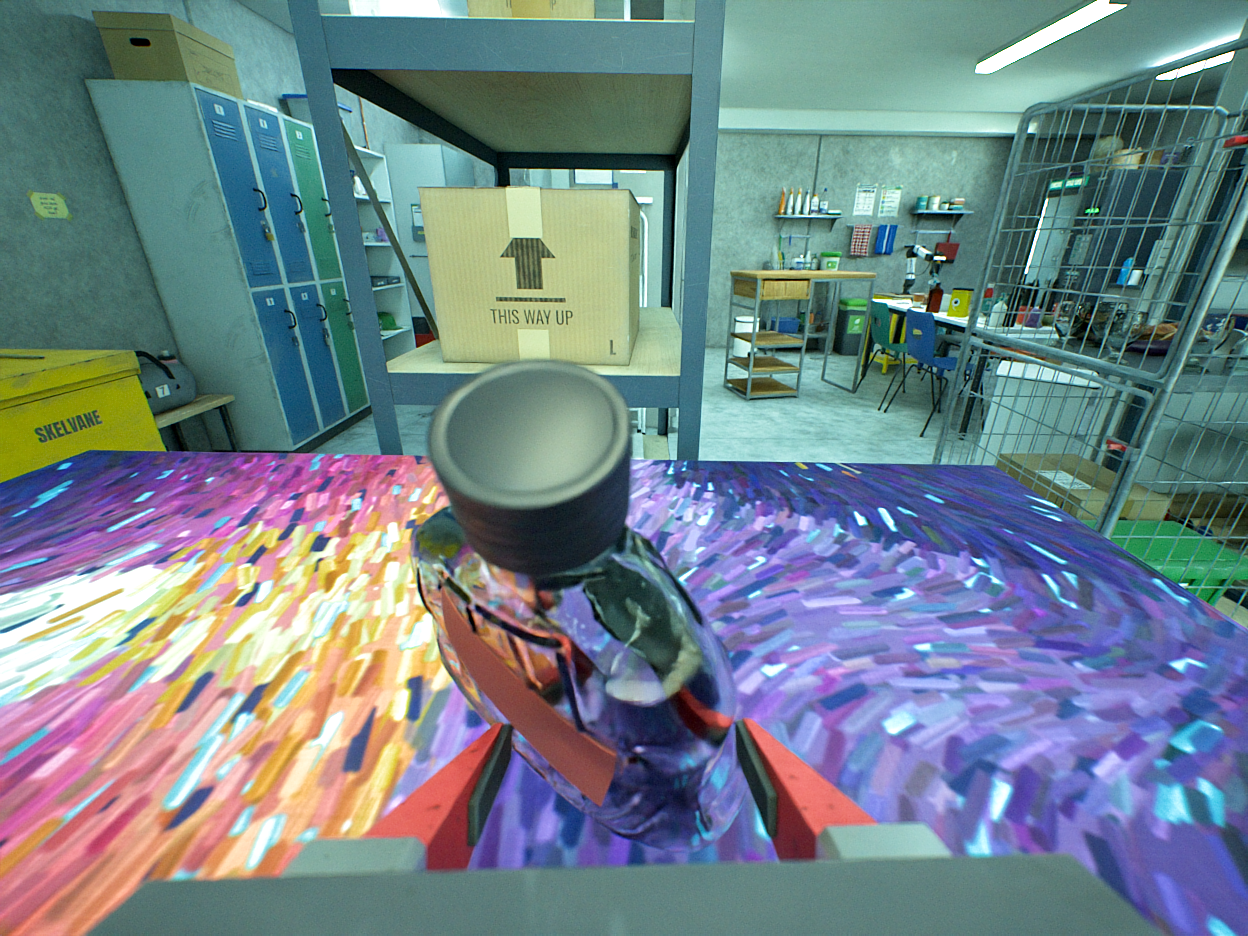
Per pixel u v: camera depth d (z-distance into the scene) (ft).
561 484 0.224
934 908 0.193
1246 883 0.823
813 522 1.880
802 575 1.576
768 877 0.207
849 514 1.940
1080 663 1.256
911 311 11.397
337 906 0.194
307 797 0.930
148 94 7.313
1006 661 1.259
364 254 2.285
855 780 0.973
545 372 0.268
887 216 19.135
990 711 1.122
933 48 11.782
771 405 13.509
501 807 0.918
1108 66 12.776
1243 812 0.927
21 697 1.123
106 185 7.566
